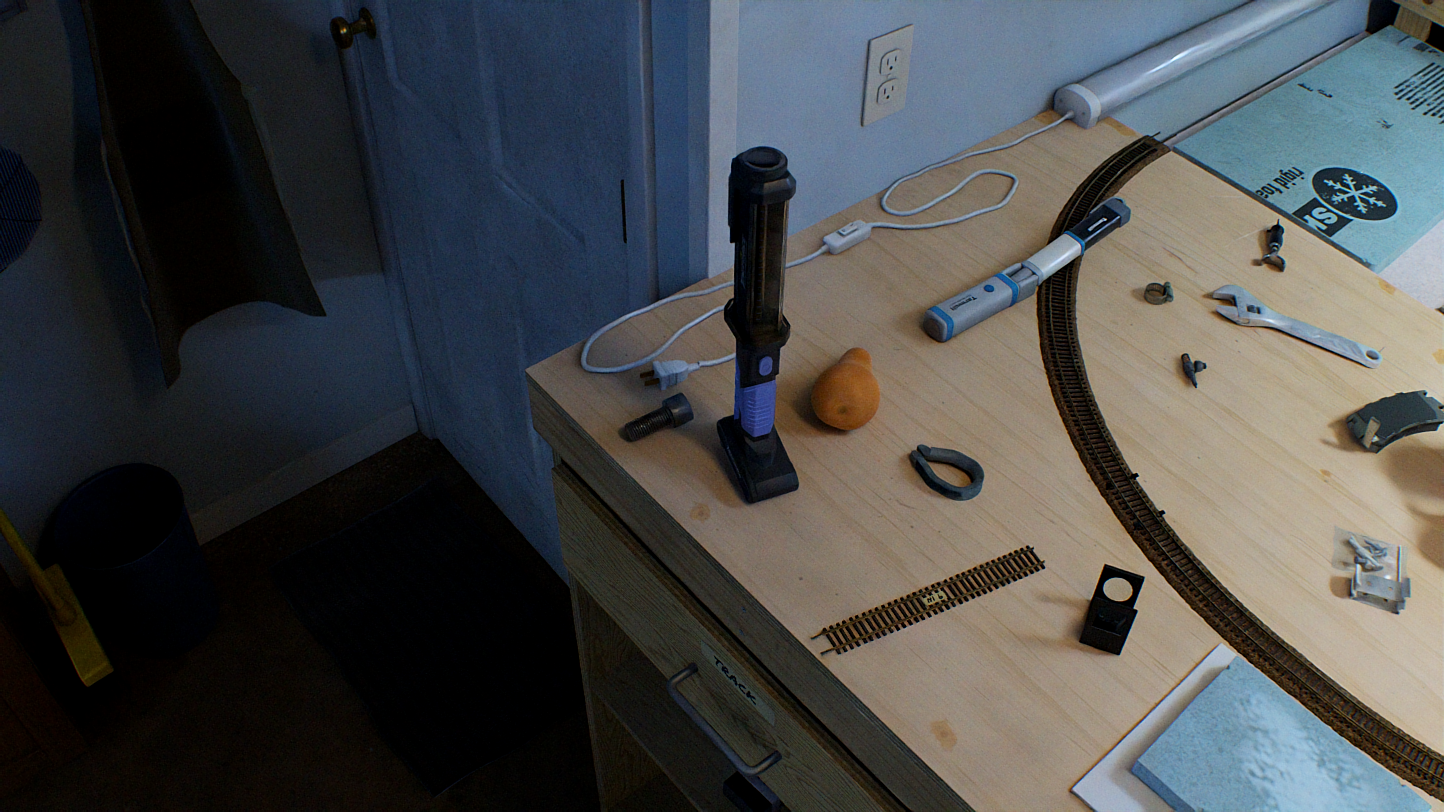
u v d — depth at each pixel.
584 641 1.599
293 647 2.284
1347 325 1.374
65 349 2.003
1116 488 1.183
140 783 2.065
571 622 2.341
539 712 2.192
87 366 2.052
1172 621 1.081
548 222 1.702
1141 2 1.687
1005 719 1.012
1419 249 1.759
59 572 2.024
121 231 1.954
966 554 1.135
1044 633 1.073
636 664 1.692
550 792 2.088
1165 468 1.212
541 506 2.294
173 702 2.187
